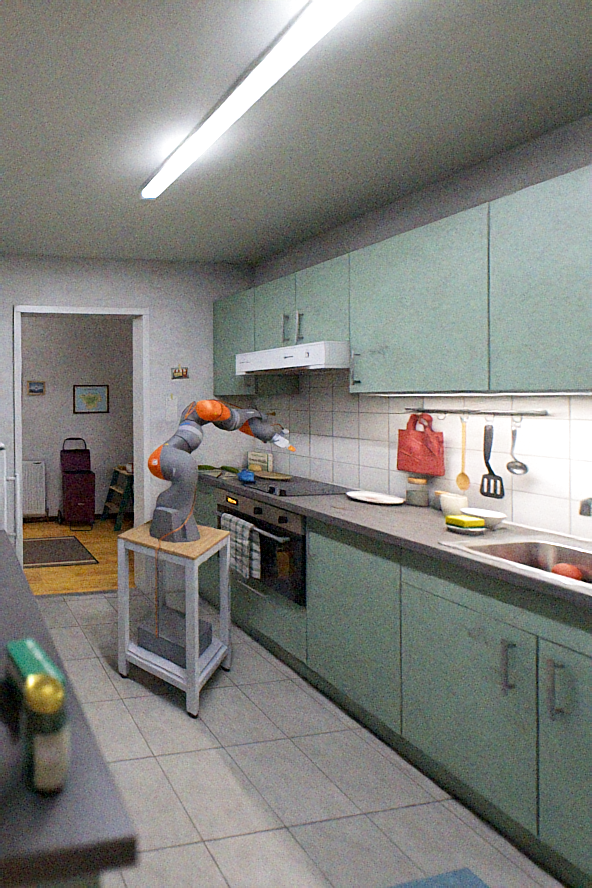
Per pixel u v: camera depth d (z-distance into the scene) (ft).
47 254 8.922
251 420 7.540
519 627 3.885
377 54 3.758
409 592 4.813
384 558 5.087
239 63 3.846
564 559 4.440
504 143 5.109
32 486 14.397
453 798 4.530
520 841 4.039
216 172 5.714
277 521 6.645
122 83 4.079
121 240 8.162
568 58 3.821
